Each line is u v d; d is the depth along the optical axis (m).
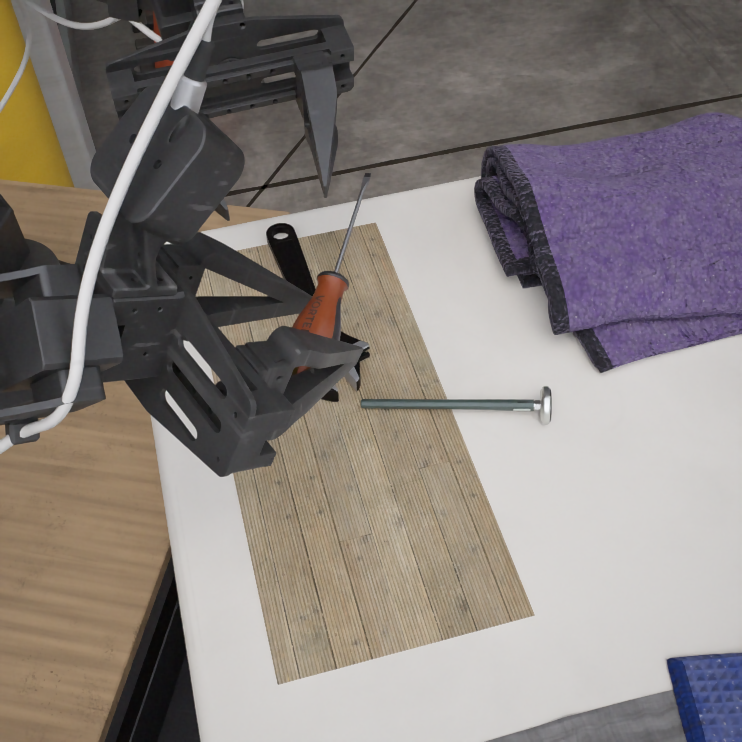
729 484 0.680
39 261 0.960
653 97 2.194
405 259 0.833
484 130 2.133
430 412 0.726
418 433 0.714
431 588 0.635
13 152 1.342
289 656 0.608
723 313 0.756
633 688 0.590
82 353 0.358
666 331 0.757
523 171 0.775
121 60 0.566
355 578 0.641
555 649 0.607
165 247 0.462
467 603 0.627
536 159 0.802
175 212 0.358
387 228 0.858
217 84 0.576
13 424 0.382
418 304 0.799
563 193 0.749
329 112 0.557
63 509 0.871
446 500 0.677
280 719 0.584
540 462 0.696
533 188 0.756
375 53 2.336
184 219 0.363
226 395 0.389
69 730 0.744
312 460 0.701
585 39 2.351
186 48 0.339
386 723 0.580
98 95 2.257
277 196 2.010
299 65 0.574
